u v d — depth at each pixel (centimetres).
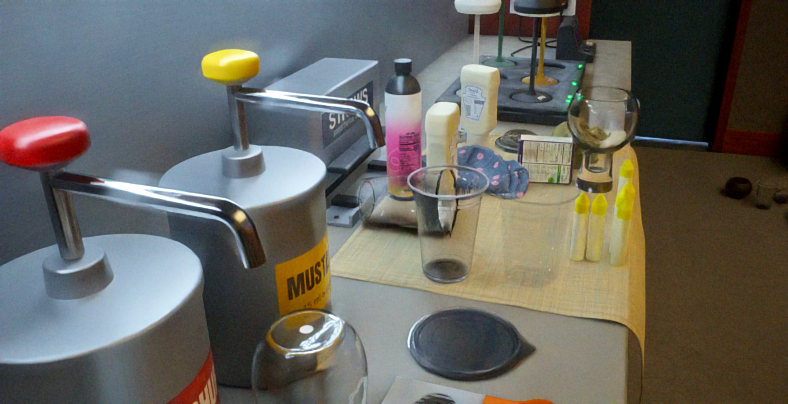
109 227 68.8
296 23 103.4
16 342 36.0
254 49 92.3
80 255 40.2
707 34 358.6
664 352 205.7
